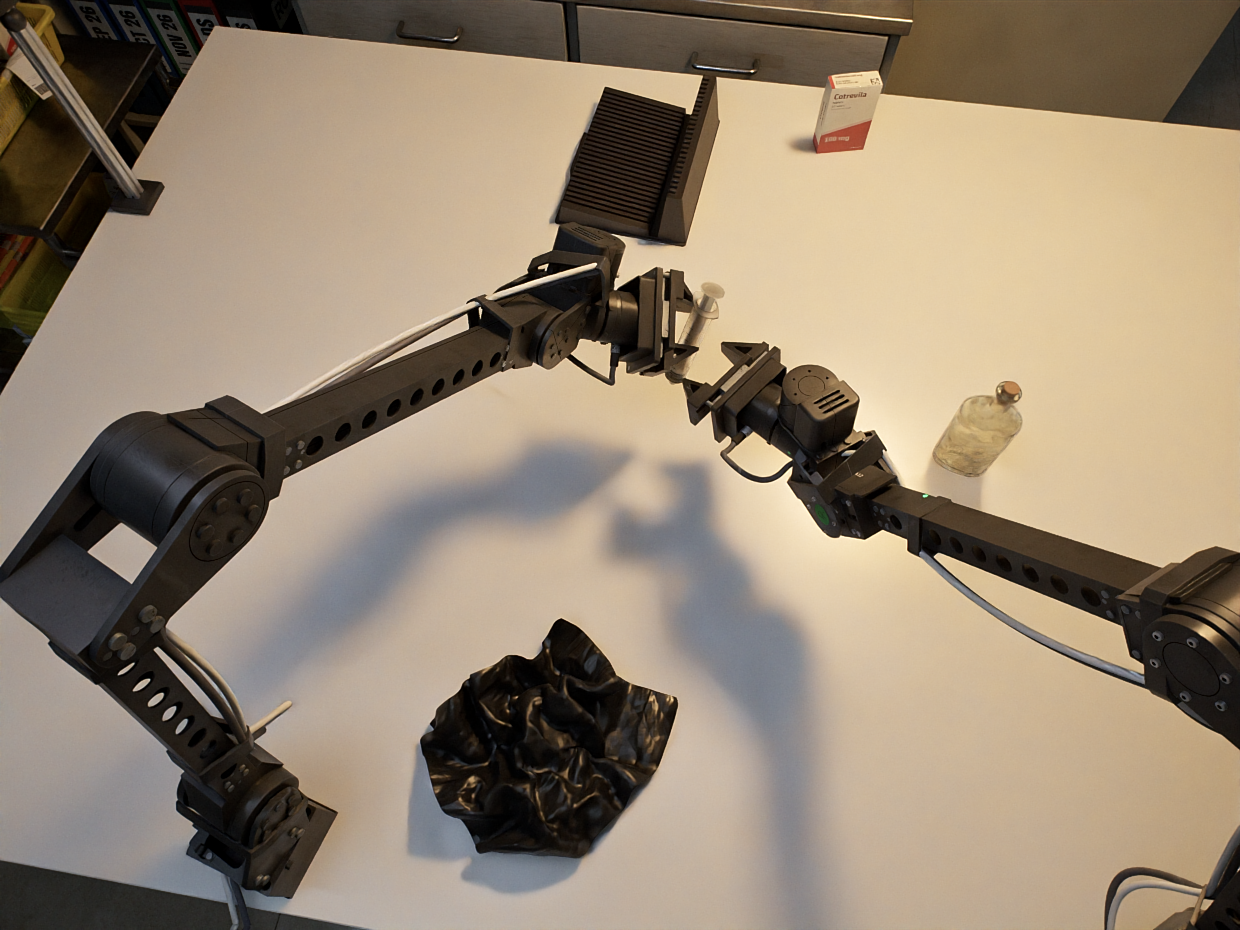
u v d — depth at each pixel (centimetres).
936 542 75.2
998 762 92.4
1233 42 269.9
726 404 91.1
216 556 50.8
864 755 92.9
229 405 54.6
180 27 170.4
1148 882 71.2
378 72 143.5
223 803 71.8
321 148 135.5
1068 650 58.5
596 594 101.5
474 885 87.4
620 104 135.2
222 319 120.4
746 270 123.6
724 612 100.3
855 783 91.6
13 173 144.3
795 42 145.5
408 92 141.2
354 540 104.9
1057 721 94.3
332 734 94.4
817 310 120.2
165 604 48.9
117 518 49.7
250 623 100.2
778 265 123.9
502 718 91.9
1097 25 190.6
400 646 98.8
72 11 174.5
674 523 105.6
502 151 134.9
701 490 107.6
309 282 123.3
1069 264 123.5
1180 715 94.5
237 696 96.4
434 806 90.9
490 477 108.7
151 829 90.1
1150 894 86.5
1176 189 129.9
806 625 99.5
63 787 92.1
